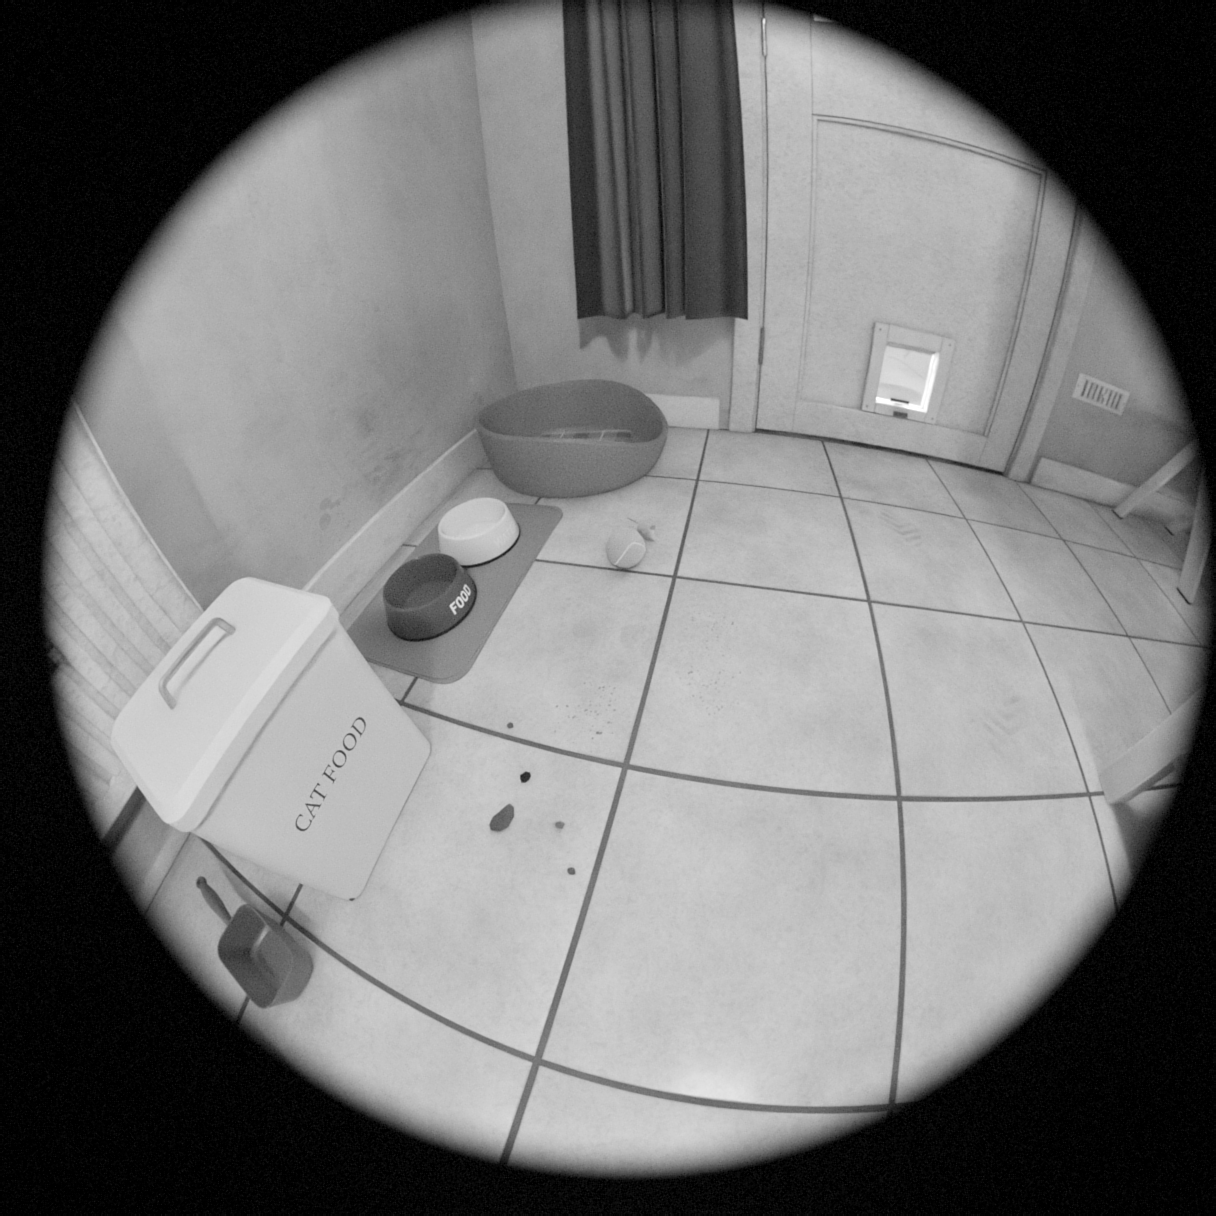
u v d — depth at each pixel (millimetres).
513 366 1168
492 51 532
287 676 269
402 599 670
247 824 218
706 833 399
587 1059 231
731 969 290
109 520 234
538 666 580
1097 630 515
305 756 286
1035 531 754
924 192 593
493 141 715
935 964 249
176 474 346
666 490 911
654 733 495
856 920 305
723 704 519
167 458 329
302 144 335
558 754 480
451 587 626
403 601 671
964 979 228
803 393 1040
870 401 980
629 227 797
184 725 210
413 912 331
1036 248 551
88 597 216
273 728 255
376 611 674
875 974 259
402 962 289
